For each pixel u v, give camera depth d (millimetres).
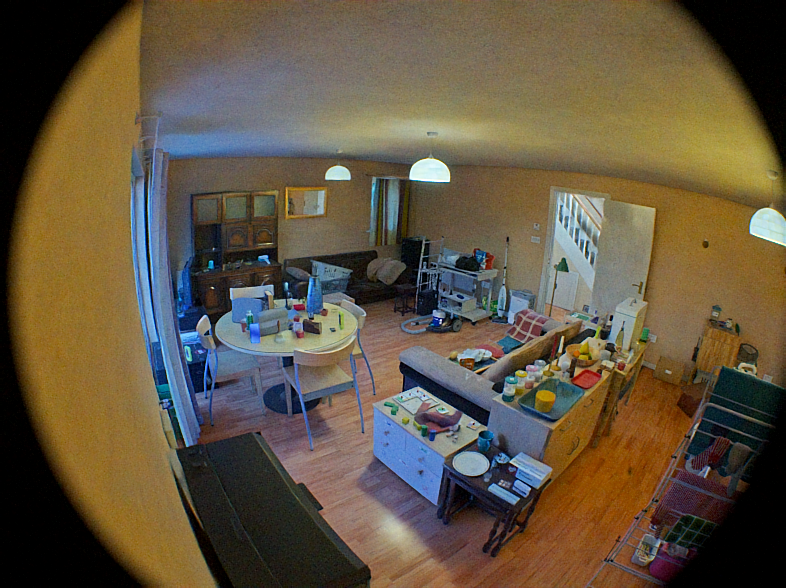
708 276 3092
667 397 3104
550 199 4721
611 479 2091
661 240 3560
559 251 6025
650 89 811
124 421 349
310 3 590
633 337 2673
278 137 2937
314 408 3016
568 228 5815
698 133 1044
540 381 2104
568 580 1304
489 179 5495
